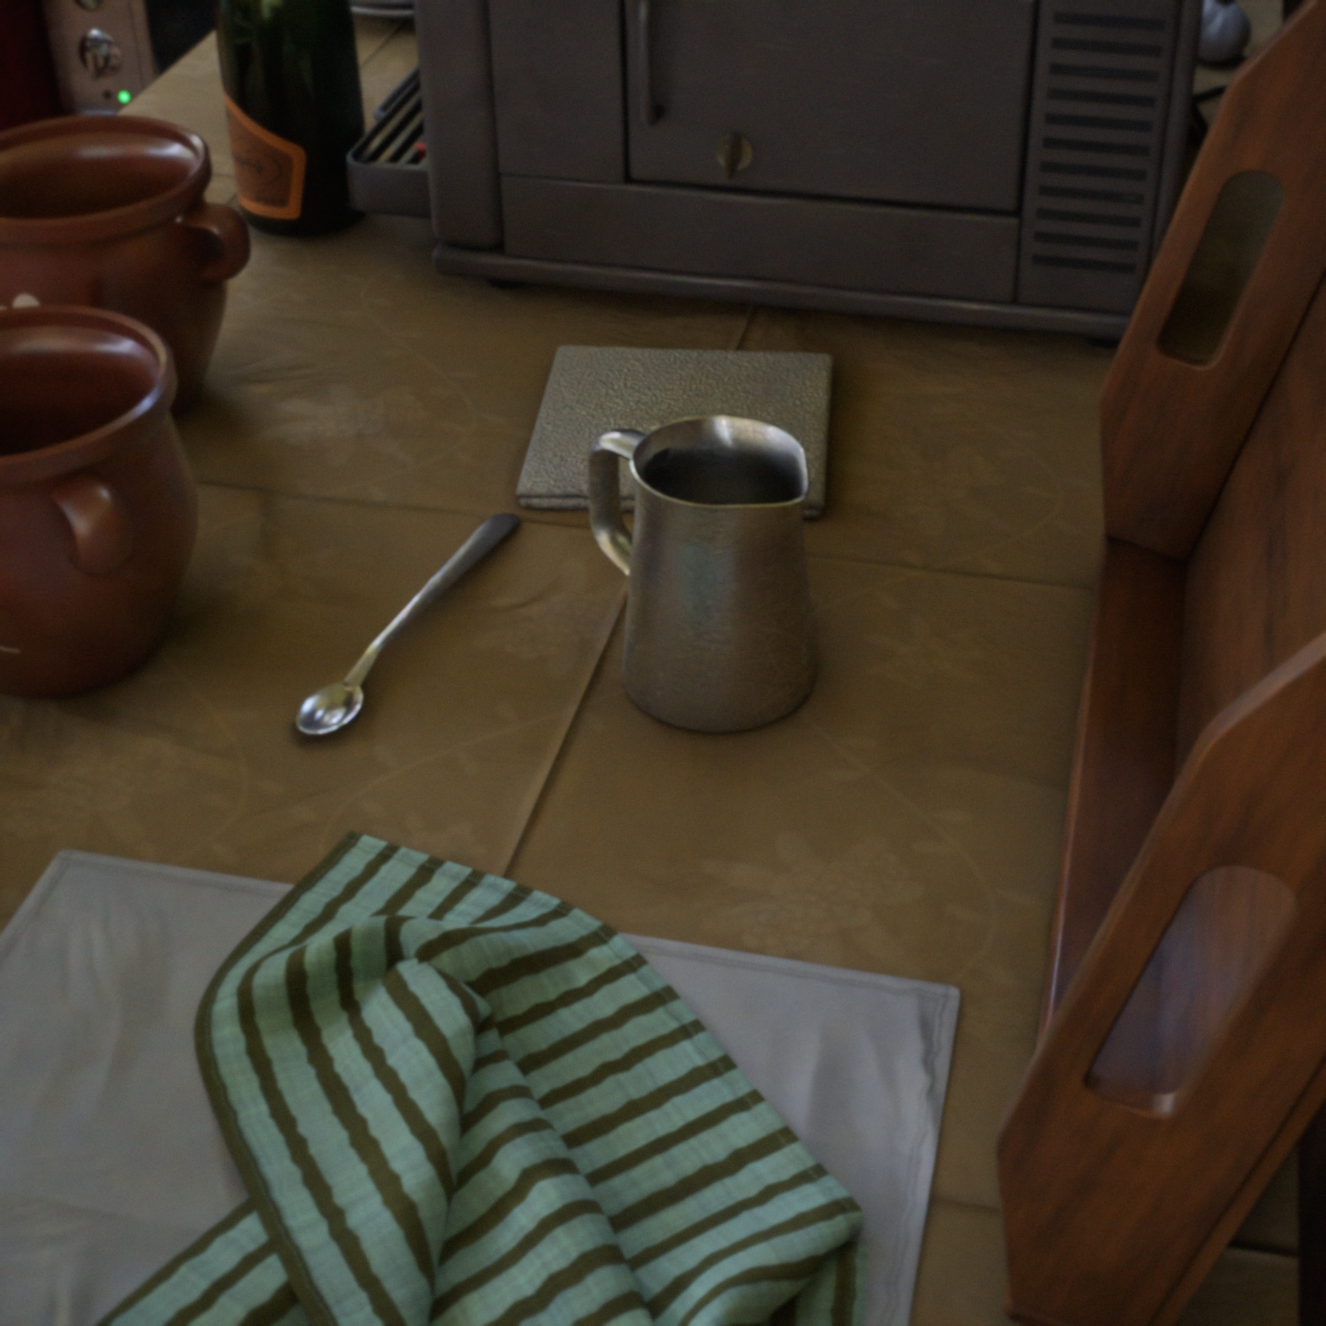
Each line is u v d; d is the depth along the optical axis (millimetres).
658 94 1162
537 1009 781
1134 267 1155
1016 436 1126
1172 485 980
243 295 1274
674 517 867
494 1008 775
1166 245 913
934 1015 780
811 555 1034
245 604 1005
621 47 1152
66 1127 740
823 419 1120
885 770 898
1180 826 526
